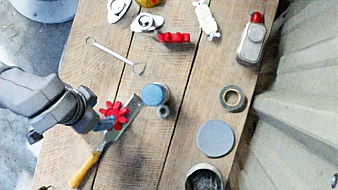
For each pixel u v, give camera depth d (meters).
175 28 0.963
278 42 1.030
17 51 1.888
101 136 0.989
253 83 0.949
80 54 0.988
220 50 0.954
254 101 0.945
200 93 0.962
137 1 0.953
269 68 1.035
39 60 1.880
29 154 1.900
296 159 0.544
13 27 1.889
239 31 0.948
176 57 0.965
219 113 0.959
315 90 0.547
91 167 0.994
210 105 0.960
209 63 0.958
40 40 1.876
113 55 0.975
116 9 0.968
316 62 0.568
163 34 0.910
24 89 0.588
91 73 0.987
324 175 0.413
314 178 0.443
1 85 0.613
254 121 1.071
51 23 1.869
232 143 0.949
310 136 0.415
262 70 1.169
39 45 1.878
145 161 0.980
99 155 0.975
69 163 1.000
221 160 0.962
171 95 0.969
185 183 0.925
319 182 0.422
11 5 1.887
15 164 1.909
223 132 0.951
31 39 1.881
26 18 1.880
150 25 0.918
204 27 0.922
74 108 0.649
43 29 1.873
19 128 1.901
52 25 1.868
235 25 0.949
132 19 0.972
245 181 0.902
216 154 0.954
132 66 0.976
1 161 1.916
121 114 0.961
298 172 0.515
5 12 1.891
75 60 0.990
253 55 0.829
